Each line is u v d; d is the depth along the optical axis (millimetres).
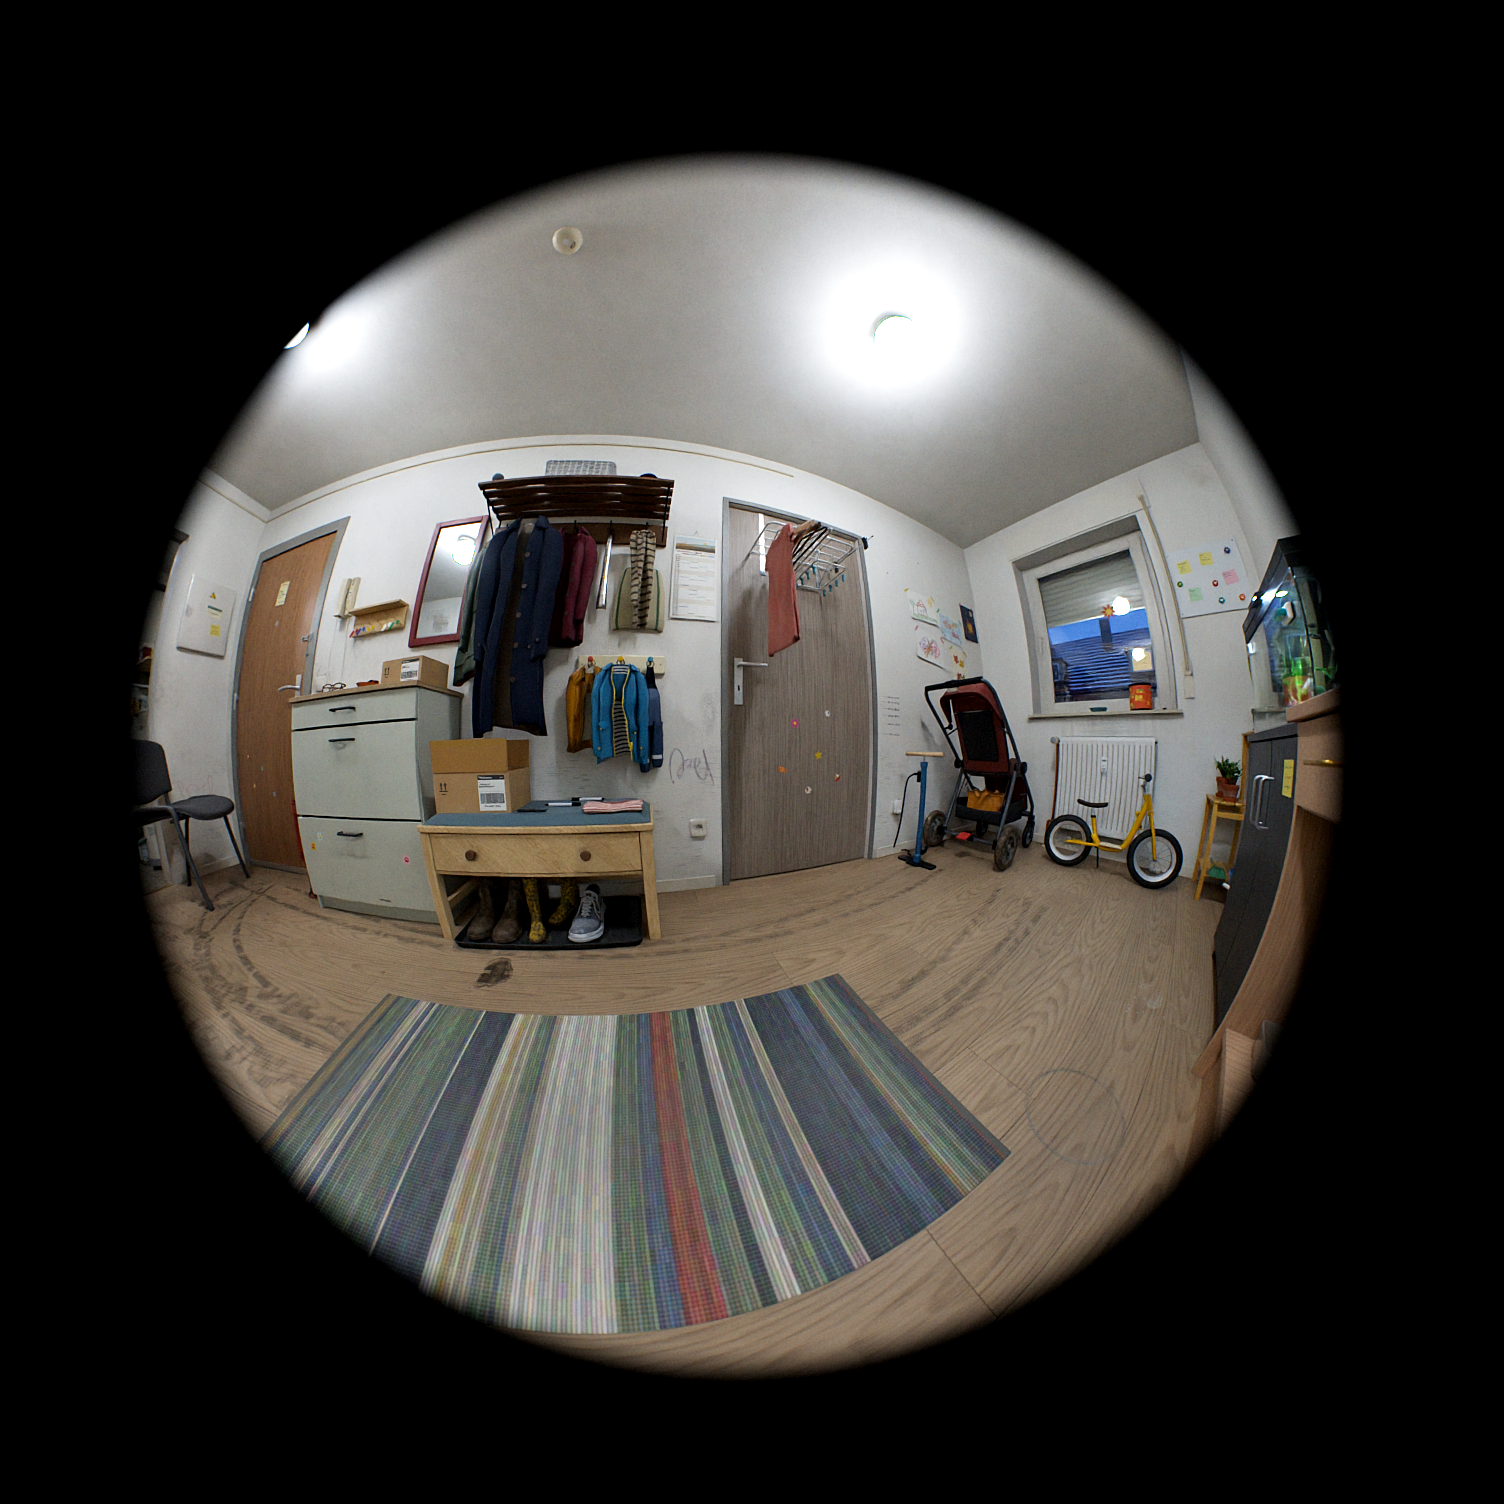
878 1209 145
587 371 641
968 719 1511
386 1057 234
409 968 507
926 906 1058
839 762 1586
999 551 1589
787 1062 463
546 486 835
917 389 694
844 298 345
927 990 614
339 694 557
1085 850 1006
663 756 1282
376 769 647
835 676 1553
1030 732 1621
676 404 922
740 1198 190
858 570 1581
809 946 897
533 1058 397
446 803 744
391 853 672
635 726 1103
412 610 860
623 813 916
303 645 605
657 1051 486
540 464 968
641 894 1266
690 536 1244
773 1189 203
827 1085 396
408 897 693
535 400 709
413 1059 267
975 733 1498
